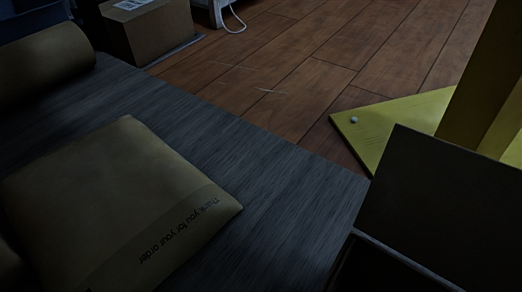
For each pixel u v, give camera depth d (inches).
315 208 15.67
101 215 13.81
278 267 13.53
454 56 41.19
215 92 37.32
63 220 13.77
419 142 9.60
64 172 15.94
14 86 21.75
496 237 8.74
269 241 14.45
